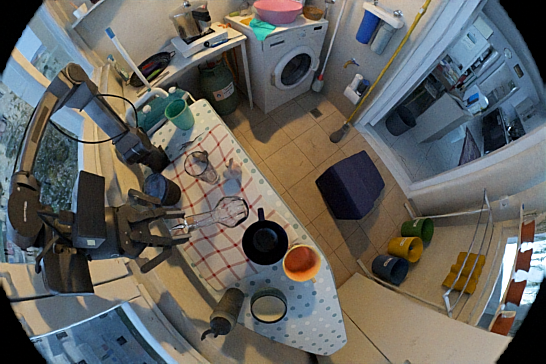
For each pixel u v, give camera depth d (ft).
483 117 5.826
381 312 1.910
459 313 0.860
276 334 1.200
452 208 2.715
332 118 5.046
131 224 0.581
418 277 2.748
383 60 2.551
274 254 1.318
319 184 4.251
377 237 4.159
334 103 5.082
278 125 4.937
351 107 4.538
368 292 2.681
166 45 2.548
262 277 1.359
